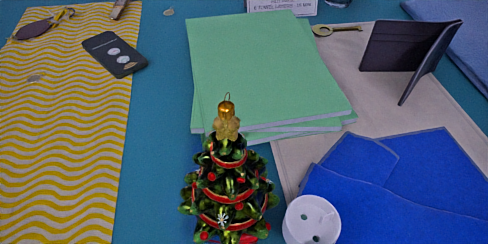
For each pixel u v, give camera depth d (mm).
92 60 465
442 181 337
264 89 376
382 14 579
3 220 298
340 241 290
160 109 402
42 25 516
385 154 346
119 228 296
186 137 372
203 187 227
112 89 424
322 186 322
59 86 425
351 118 372
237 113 348
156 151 357
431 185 333
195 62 408
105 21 538
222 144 206
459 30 507
